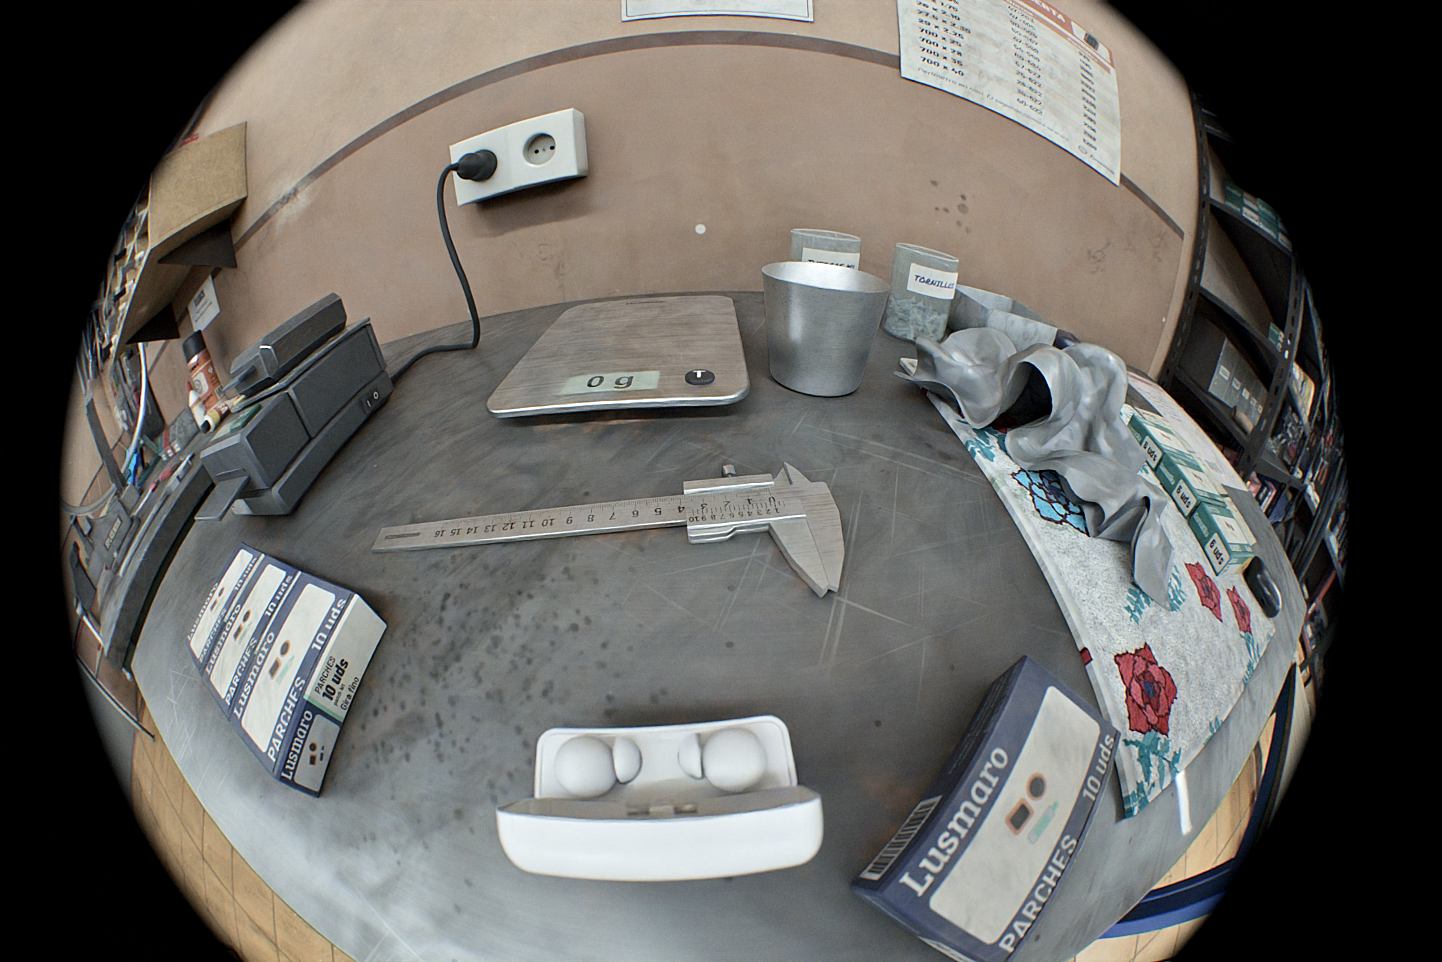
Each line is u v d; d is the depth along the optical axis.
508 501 0.190
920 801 0.089
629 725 0.115
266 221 0.246
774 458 0.207
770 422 0.232
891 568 0.155
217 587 0.110
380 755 0.096
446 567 0.160
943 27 0.153
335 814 0.074
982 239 0.367
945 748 0.101
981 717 0.098
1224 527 0.113
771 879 0.079
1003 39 0.129
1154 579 0.117
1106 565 0.139
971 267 0.399
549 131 0.273
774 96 0.278
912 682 0.120
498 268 0.418
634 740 0.085
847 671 0.125
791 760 0.080
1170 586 0.120
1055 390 0.153
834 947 0.061
